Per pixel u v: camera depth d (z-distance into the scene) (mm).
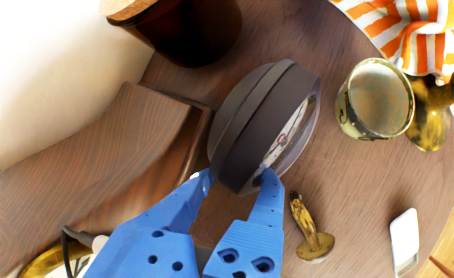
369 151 133
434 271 392
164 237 52
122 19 104
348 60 145
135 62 229
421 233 95
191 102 173
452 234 393
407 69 110
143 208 138
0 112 88
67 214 81
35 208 73
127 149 140
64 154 123
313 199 148
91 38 158
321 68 155
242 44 186
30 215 67
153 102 161
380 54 132
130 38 203
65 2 107
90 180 109
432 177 100
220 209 178
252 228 55
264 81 77
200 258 51
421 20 84
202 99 196
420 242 93
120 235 60
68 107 168
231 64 188
